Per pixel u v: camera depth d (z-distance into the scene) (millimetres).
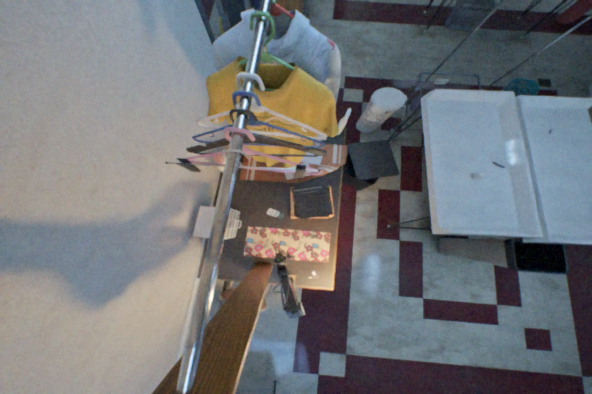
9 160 375
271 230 1346
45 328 475
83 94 486
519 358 1974
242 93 323
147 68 671
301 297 2098
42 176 429
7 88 360
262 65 494
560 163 1528
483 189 1484
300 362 1969
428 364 1964
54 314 490
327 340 2011
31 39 382
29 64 384
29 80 387
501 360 1971
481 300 2089
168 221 915
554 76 2692
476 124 1601
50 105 425
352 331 2028
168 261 962
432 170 1522
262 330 2031
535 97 1563
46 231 450
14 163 383
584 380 1934
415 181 2373
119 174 620
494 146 1559
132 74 616
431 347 1996
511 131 1536
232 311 555
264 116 653
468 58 2757
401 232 2243
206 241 1332
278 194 1400
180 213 1010
